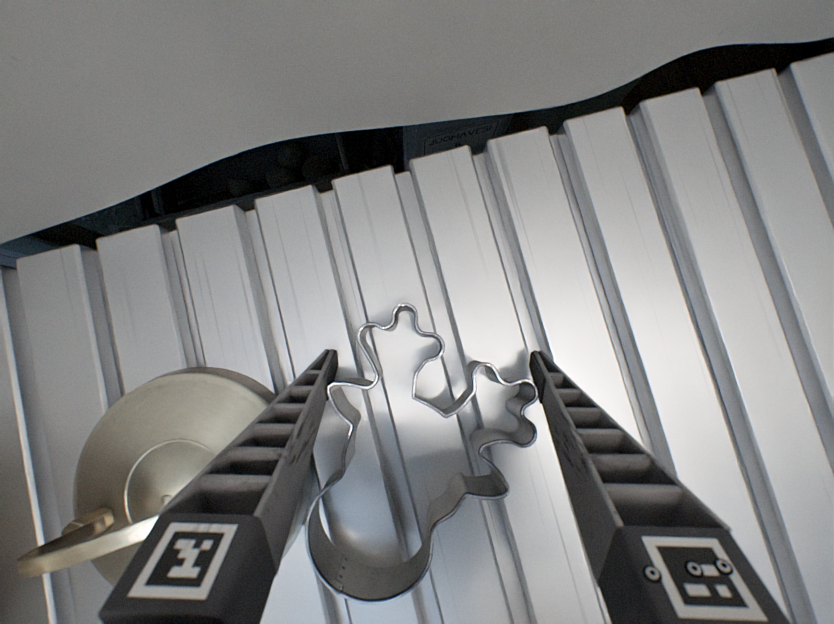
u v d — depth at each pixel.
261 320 0.193
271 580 0.110
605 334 0.190
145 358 0.190
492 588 0.179
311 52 0.146
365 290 0.193
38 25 0.112
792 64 0.203
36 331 0.192
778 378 0.187
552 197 0.196
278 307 0.193
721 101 0.201
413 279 0.193
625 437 0.128
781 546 0.184
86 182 0.176
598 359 0.189
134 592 0.087
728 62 1.101
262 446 0.138
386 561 0.181
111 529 0.169
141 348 0.191
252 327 0.191
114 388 0.196
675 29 0.171
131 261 0.195
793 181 0.196
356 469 0.185
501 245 0.206
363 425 0.187
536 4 0.137
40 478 0.190
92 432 0.177
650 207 0.195
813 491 0.182
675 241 0.201
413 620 0.178
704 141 0.198
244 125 0.181
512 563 0.192
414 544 0.193
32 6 0.107
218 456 0.122
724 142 0.205
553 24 0.147
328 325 0.191
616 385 0.187
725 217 0.194
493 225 0.207
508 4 0.136
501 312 0.191
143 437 0.172
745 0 0.174
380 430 0.198
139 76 0.139
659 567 0.090
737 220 0.194
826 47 0.906
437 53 0.154
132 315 0.192
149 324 0.192
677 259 0.203
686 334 0.189
